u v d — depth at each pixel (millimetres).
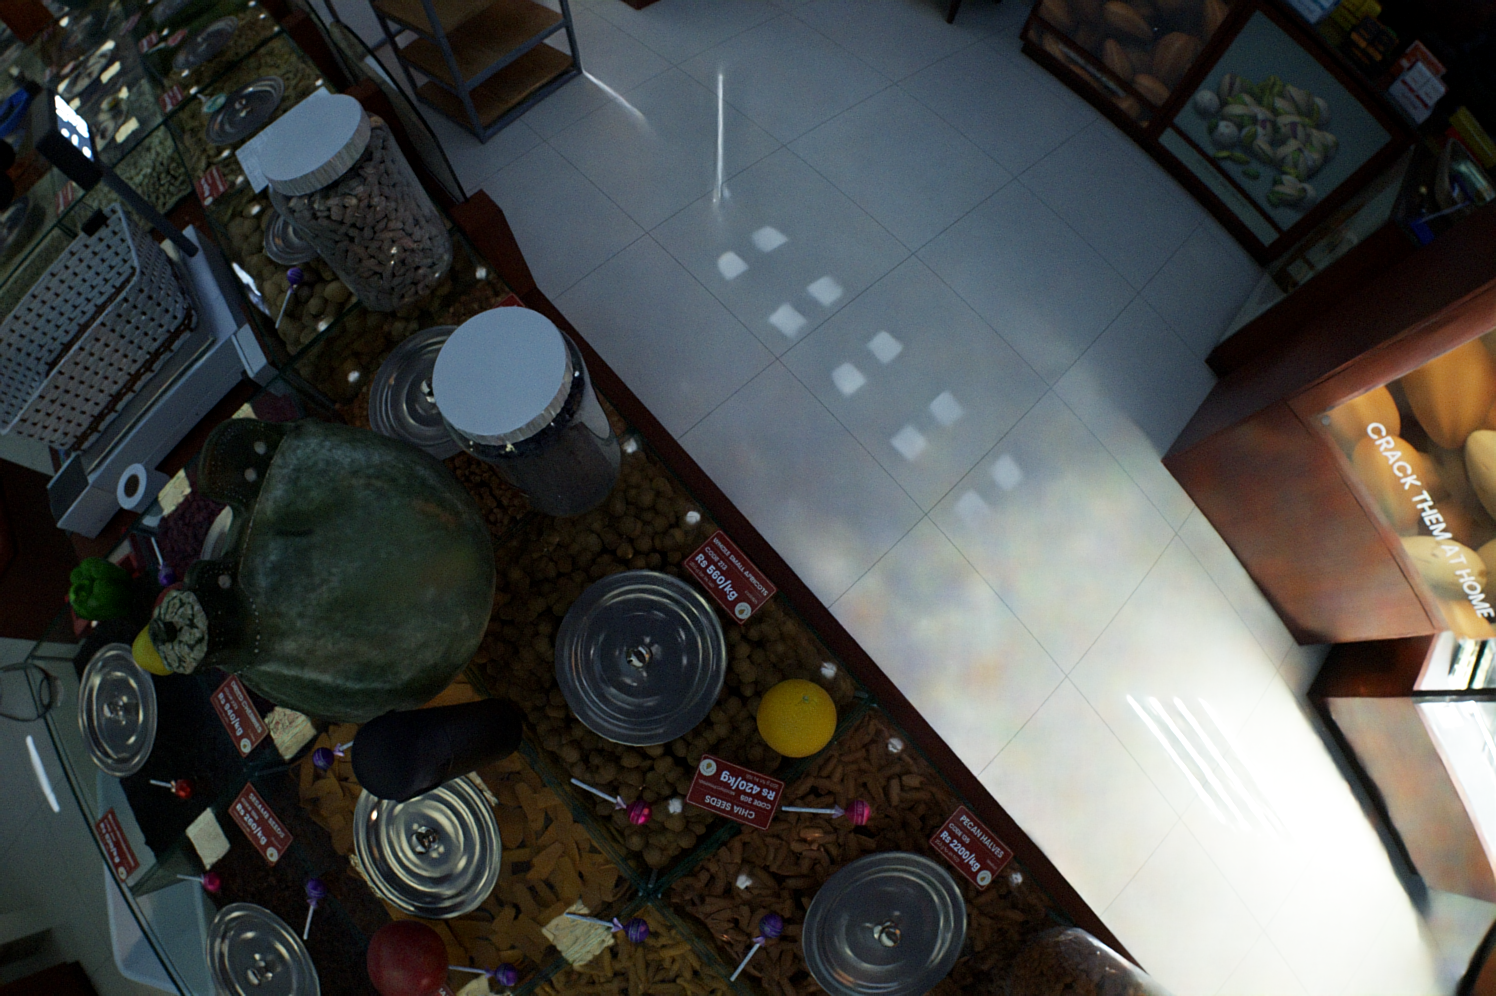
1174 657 1526
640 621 659
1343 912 1315
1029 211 1863
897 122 1943
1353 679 1324
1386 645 1279
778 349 1719
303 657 387
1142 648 1533
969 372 1713
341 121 510
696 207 1834
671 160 1881
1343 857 1362
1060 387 1709
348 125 508
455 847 598
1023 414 1686
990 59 2057
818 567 1580
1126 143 1975
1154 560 1591
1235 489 1450
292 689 395
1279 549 1413
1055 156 1934
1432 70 1009
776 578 859
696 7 2095
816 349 1720
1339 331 1078
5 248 800
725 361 1708
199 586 322
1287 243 1675
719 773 615
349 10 2160
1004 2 2173
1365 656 1335
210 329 809
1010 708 1499
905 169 1888
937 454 1653
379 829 600
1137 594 1568
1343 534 1183
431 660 475
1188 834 1408
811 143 1907
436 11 1478
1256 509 1417
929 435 1666
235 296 920
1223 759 1455
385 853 594
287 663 379
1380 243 992
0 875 1264
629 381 1692
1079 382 1714
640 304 1749
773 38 2046
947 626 1548
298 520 401
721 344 1720
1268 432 1245
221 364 856
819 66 2008
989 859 593
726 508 881
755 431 1662
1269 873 1366
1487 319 625
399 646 445
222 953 547
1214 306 1804
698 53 2018
